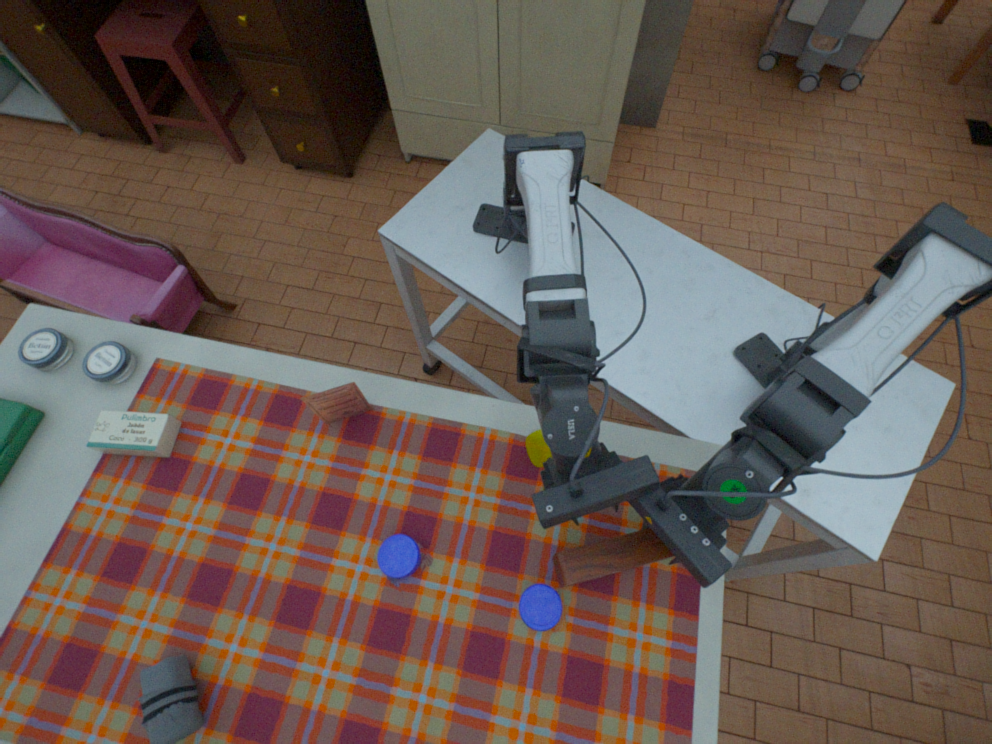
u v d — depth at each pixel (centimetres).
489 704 65.6
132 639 69.0
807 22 197.3
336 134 182.4
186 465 78.8
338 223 194.3
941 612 137.8
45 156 210.0
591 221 106.9
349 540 74.0
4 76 213.5
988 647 134.4
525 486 77.0
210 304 179.9
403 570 70.0
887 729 127.1
